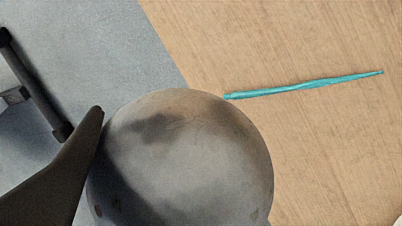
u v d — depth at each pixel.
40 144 2.321
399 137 0.428
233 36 0.445
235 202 0.093
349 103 0.432
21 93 1.927
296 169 0.516
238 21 0.432
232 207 0.093
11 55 1.880
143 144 0.093
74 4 1.605
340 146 0.468
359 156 0.465
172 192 0.090
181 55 0.489
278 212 0.576
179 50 0.486
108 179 0.095
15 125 2.328
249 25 0.430
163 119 0.096
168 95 0.103
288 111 0.471
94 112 0.107
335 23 0.389
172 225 0.090
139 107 0.101
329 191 0.514
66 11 1.645
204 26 0.453
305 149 0.492
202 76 0.494
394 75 0.392
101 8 1.561
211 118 0.098
